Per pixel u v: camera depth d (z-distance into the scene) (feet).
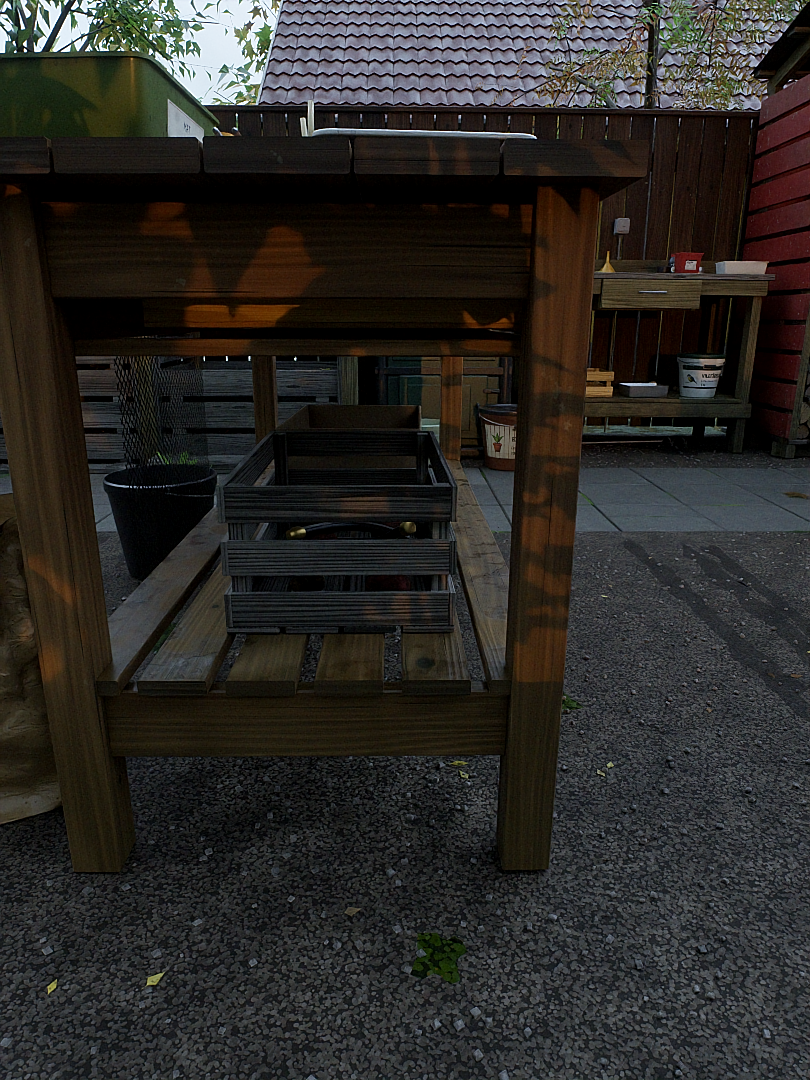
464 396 11.291
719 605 5.803
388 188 2.335
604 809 3.394
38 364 2.366
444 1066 2.207
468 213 2.309
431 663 2.872
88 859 2.936
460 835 3.215
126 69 2.105
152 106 2.191
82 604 2.615
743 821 3.309
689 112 12.534
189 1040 2.276
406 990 2.463
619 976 2.519
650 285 11.375
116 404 10.820
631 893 2.892
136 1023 2.327
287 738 2.853
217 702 2.802
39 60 2.100
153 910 2.780
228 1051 2.244
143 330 3.412
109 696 2.787
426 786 3.551
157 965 2.541
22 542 2.541
